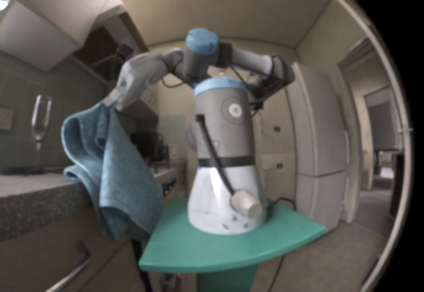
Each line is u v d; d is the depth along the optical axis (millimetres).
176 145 1592
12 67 179
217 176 162
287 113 1061
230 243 121
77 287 105
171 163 916
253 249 101
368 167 797
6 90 192
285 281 483
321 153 747
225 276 150
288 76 209
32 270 52
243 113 160
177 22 1231
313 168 818
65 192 118
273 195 1087
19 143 318
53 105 511
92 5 295
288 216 145
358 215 540
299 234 97
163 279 427
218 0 816
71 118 159
